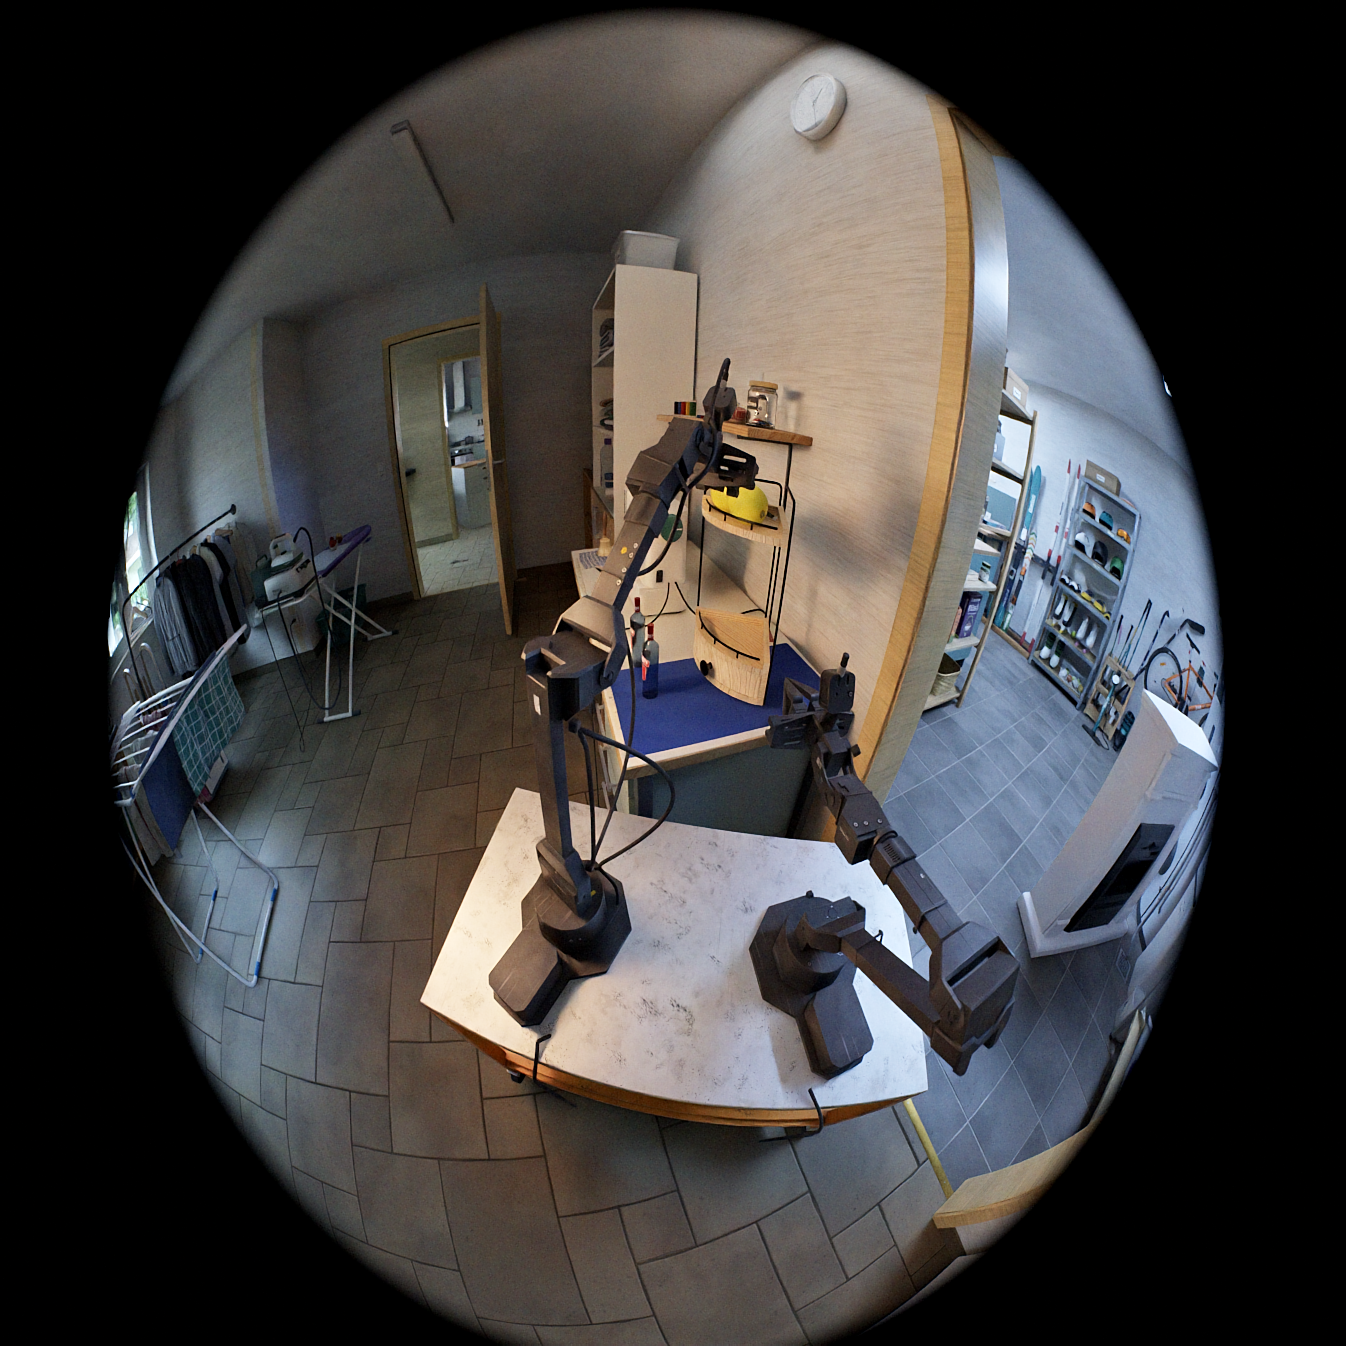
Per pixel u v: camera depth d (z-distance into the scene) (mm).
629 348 1367
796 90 373
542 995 513
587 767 446
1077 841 891
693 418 1146
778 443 981
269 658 2209
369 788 1570
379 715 1976
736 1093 433
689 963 595
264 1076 465
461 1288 269
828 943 467
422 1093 722
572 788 1709
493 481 2144
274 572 1279
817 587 1009
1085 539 2018
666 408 1546
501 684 2257
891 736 842
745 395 1177
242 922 848
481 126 597
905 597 698
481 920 617
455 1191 528
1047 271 649
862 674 879
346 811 1444
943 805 1634
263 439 1469
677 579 1176
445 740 1873
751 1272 428
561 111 648
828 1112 633
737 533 749
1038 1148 360
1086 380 1306
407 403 3532
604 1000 540
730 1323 291
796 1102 414
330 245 857
